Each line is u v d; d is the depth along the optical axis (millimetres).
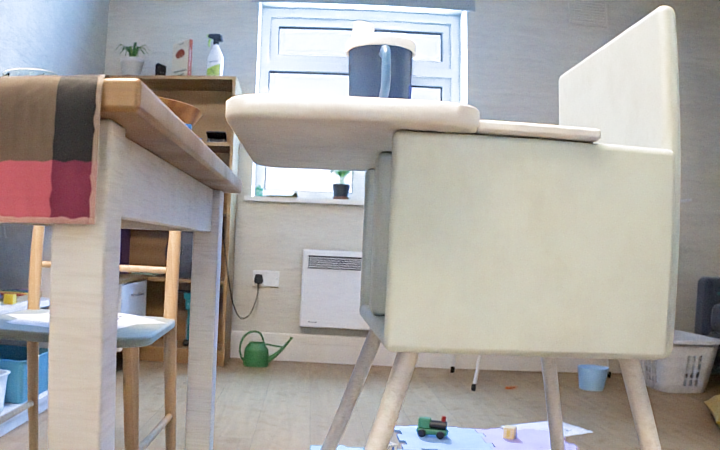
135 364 1262
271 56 4089
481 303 647
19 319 1393
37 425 1677
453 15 3932
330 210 3855
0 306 2163
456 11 3857
